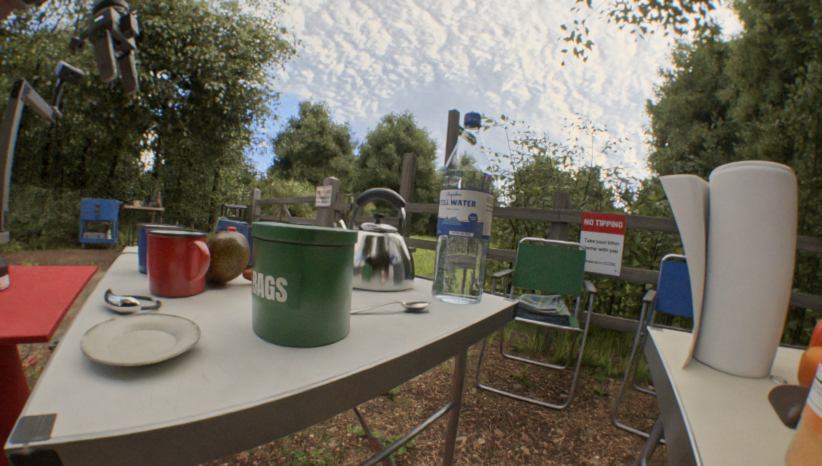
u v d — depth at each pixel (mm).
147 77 3167
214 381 141
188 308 246
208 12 3462
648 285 1659
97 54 196
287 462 713
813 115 1604
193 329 180
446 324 323
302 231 206
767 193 132
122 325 149
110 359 104
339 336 241
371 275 454
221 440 113
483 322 362
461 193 406
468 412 1137
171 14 3212
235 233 359
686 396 140
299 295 211
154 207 2965
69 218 2827
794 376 106
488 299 475
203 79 4147
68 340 110
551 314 1229
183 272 273
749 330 143
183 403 111
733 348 155
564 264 1555
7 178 215
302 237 207
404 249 500
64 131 2932
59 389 68
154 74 3857
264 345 207
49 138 2716
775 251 127
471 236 406
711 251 204
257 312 217
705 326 196
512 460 816
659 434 259
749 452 63
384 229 494
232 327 227
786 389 81
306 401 159
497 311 401
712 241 204
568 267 1539
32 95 240
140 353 133
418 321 326
